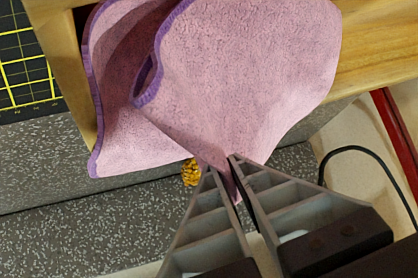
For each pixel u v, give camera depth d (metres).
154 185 0.532
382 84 0.267
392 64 0.271
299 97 0.231
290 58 0.210
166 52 0.174
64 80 0.138
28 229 0.469
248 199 0.150
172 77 0.165
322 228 0.122
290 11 0.187
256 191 0.165
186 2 0.174
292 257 0.116
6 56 0.195
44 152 0.336
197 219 0.147
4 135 0.281
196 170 0.451
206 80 0.190
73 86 0.144
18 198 0.429
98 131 0.178
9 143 0.296
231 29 0.186
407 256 0.100
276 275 0.546
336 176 0.628
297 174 0.590
